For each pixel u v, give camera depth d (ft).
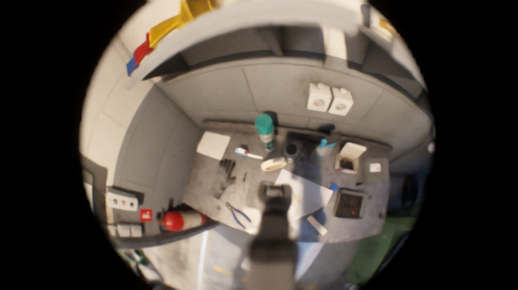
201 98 1.695
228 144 2.173
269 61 0.926
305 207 1.450
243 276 2.688
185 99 1.781
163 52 0.306
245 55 0.905
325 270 2.123
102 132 0.512
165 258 3.075
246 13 0.188
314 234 1.257
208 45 0.808
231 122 2.121
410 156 1.118
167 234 1.630
